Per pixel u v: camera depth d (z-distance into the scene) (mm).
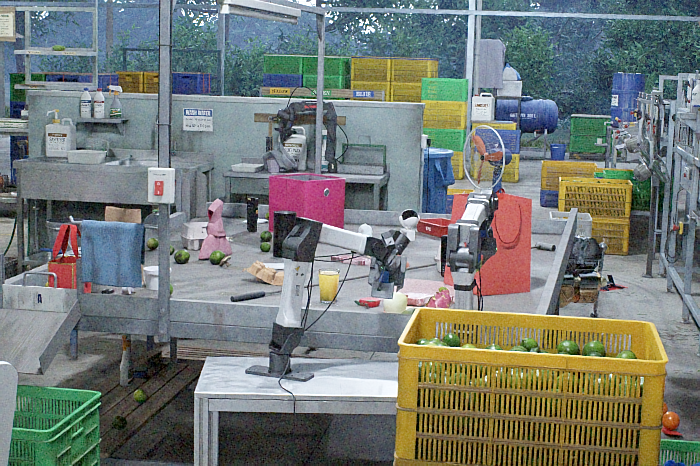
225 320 3743
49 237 7803
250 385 3287
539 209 12701
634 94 16755
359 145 7571
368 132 7617
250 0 4510
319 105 6127
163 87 3635
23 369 3571
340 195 5704
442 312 3014
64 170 7429
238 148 7780
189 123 7811
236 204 6252
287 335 3360
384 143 7609
